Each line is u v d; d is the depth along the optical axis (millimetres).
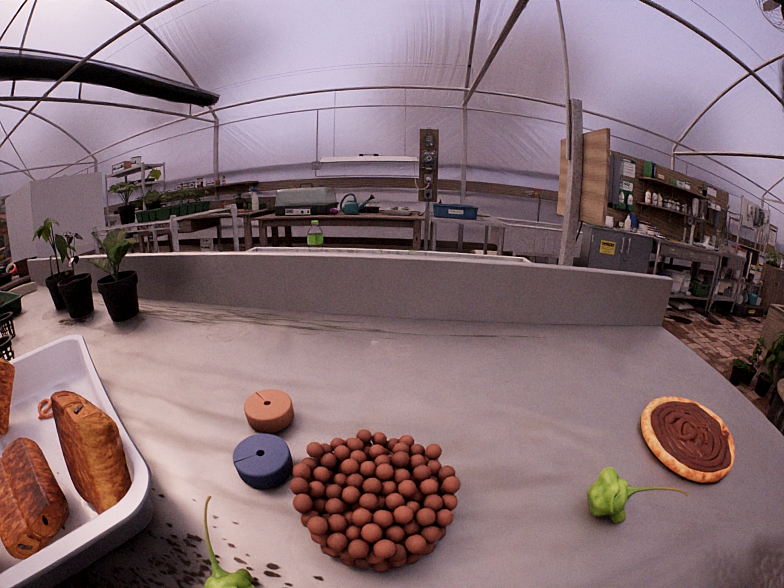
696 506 114
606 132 646
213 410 267
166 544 122
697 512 109
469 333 447
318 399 301
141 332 406
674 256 2405
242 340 411
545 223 2904
